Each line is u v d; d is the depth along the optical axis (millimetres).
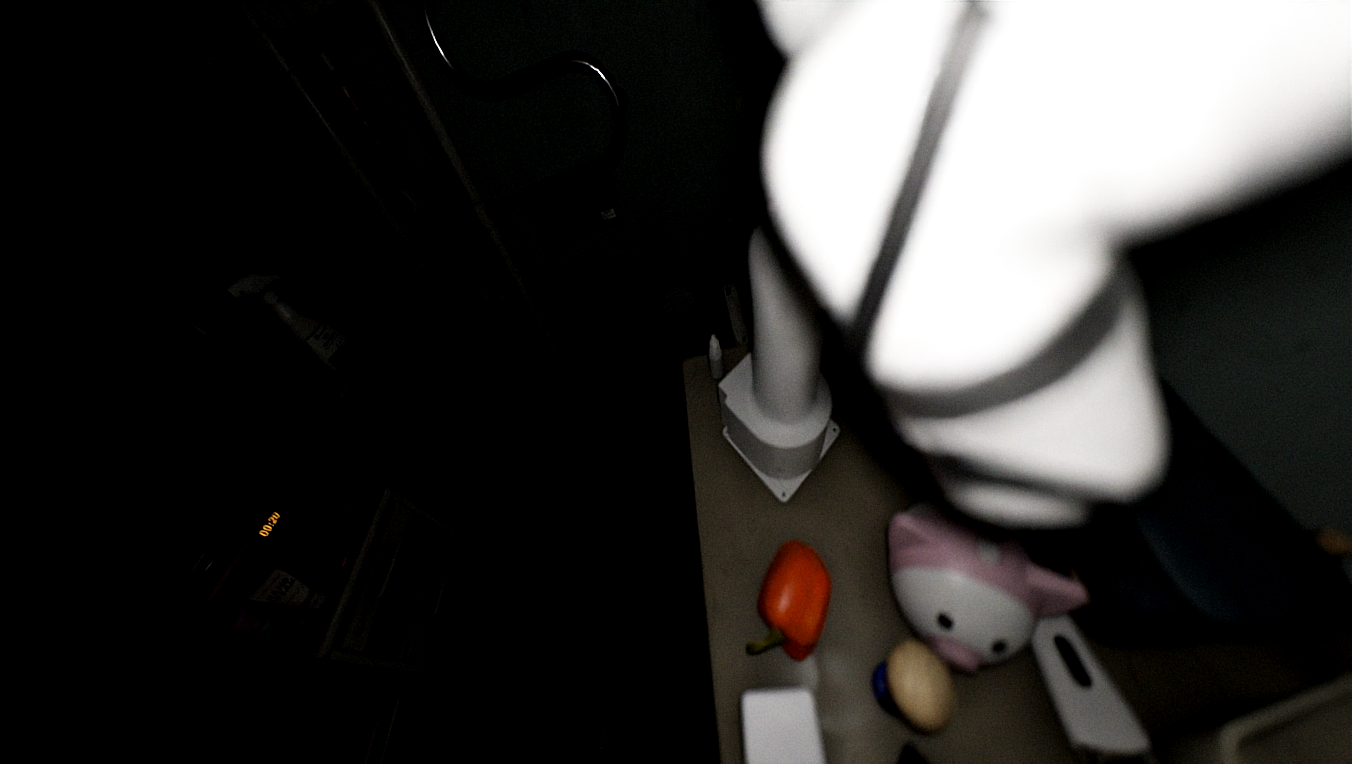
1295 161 237
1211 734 205
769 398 380
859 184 83
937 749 282
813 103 85
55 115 548
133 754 540
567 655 1181
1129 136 50
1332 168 222
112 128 613
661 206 993
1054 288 76
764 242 274
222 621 680
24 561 471
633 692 1076
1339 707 202
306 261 958
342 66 694
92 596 527
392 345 1200
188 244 708
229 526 715
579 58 679
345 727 684
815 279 115
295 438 872
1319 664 249
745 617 372
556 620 1253
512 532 1487
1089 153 56
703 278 1170
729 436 487
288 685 772
